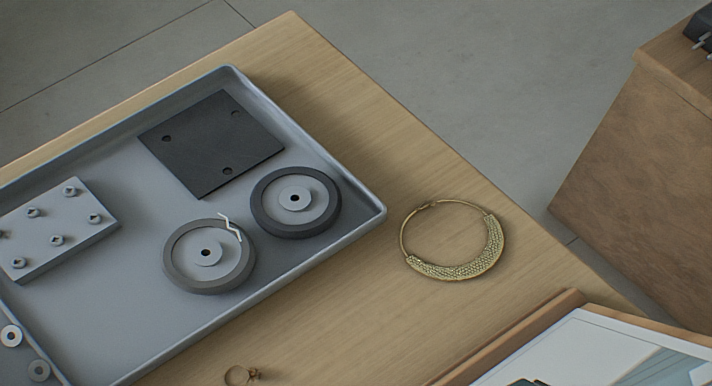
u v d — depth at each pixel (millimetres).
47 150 637
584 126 1485
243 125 636
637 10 1593
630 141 1053
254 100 651
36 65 1548
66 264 594
